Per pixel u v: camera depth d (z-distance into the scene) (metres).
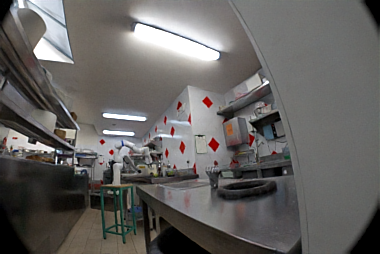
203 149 2.290
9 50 0.526
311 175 0.110
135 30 1.329
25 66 0.676
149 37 1.537
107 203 2.619
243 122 2.442
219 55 1.862
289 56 0.142
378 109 0.064
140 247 1.228
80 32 1.249
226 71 2.322
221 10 1.271
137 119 3.825
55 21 1.455
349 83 0.085
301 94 0.129
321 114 0.109
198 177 1.963
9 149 3.159
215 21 1.404
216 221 0.227
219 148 2.490
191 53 1.875
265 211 0.227
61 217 1.134
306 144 0.120
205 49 1.741
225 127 2.615
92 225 1.692
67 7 0.939
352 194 0.073
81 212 2.021
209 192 0.530
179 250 0.502
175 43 1.582
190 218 0.267
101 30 1.306
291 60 0.140
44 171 0.913
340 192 0.082
